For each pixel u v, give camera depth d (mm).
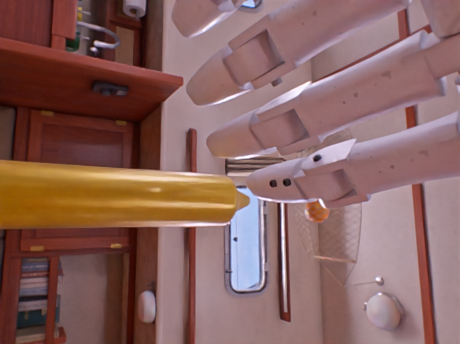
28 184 107
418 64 69
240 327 1378
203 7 90
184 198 132
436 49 67
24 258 1414
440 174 80
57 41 1040
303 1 75
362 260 1337
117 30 1679
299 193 106
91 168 122
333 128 87
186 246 1355
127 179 124
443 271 1075
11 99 1370
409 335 1155
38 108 1479
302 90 90
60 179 112
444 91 73
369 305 1235
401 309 1180
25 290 1412
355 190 97
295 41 80
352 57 1449
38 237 1411
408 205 1190
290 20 78
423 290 1118
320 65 1611
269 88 1575
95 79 1187
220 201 139
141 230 1568
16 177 106
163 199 128
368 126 1355
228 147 116
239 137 108
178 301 1316
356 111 81
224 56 96
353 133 1417
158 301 1293
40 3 1047
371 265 1301
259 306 1415
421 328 1122
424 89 71
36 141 1448
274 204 1501
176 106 1423
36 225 112
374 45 1357
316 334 1478
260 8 1614
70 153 1512
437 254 1095
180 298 1320
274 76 87
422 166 81
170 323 1296
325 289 1490
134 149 1666
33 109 1473
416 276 1148
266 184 117
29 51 995
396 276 1210
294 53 81
